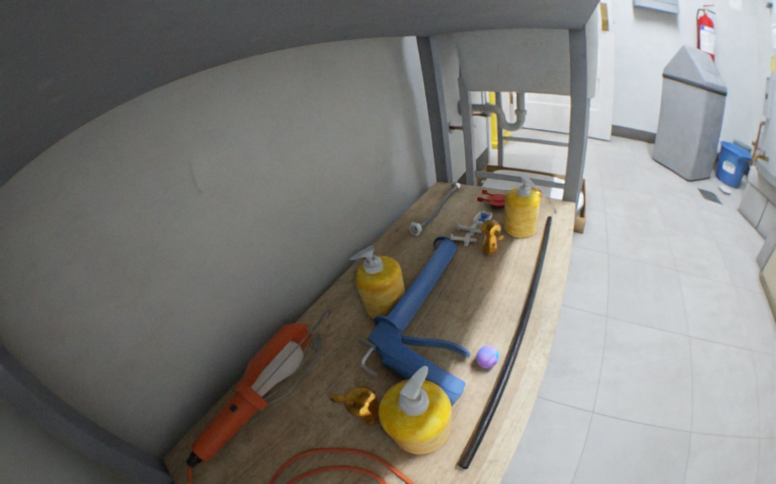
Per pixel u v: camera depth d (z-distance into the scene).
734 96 0.826
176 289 0.375
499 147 1.360
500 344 0.424
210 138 0.376
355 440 0.337
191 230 0.384
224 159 0.407
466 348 0.433
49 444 0.119
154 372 0.343
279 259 0.550
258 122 0.441
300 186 0.557
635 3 0.968
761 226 0.566
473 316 0.482
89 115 0.150
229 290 0.463
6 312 0.121
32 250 0.165
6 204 0.121
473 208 0.770
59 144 0.178
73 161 0.203
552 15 0.287
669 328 0.528
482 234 0.668
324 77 0.531
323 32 0.300
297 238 0.579
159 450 0.333
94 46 0.059
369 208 0.763
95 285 0.256
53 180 0.182
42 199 0.172
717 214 0.795
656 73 1.246
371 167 0.733
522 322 0.431
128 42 0.080
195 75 0.320
